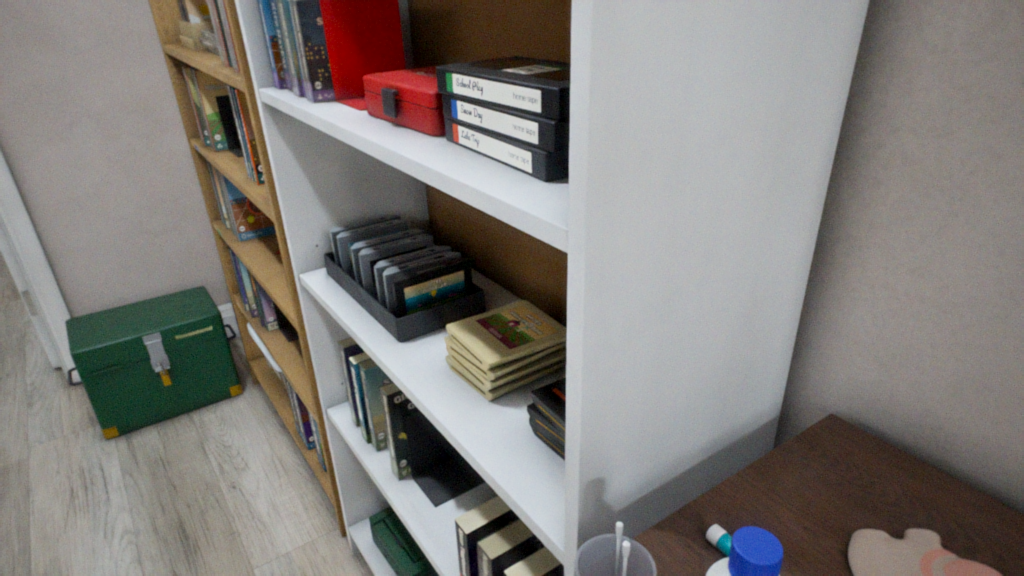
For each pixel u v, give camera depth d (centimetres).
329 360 124.9
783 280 58.6
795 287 60.3
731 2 41.7
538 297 100.2
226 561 148.2
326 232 114.7
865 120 54.7
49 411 201.7
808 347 65.6
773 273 57.1
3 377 219.7
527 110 53.5
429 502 105.2
